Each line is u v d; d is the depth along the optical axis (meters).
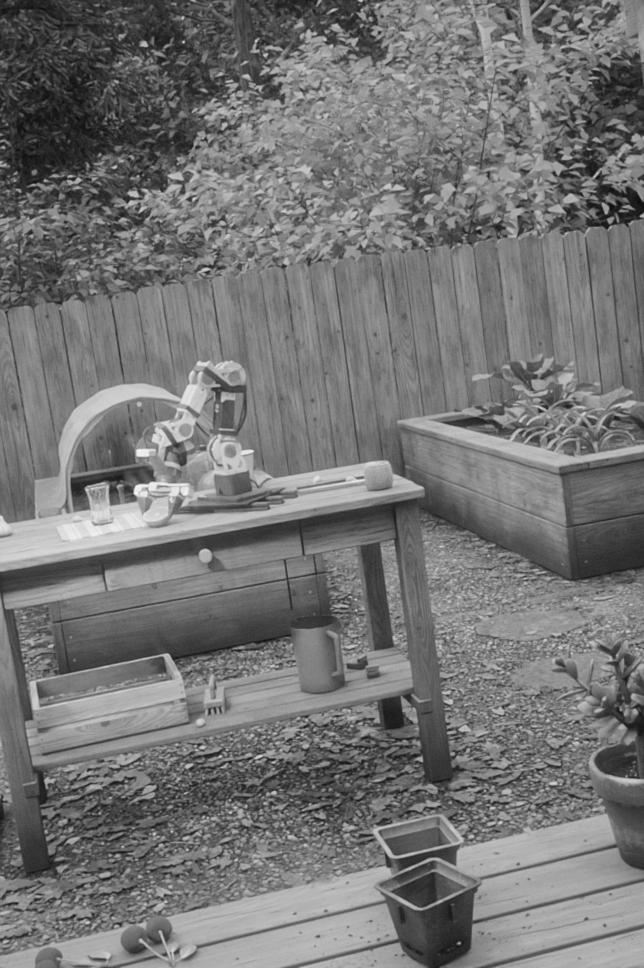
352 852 3.169
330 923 1.210
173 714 3.475
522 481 5.804
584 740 3.691
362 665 3.762
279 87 30.708
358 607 5.498
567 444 6.448
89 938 1.246
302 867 3.133
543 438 6.230
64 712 3.399
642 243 7.957
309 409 7.620
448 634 4.919
